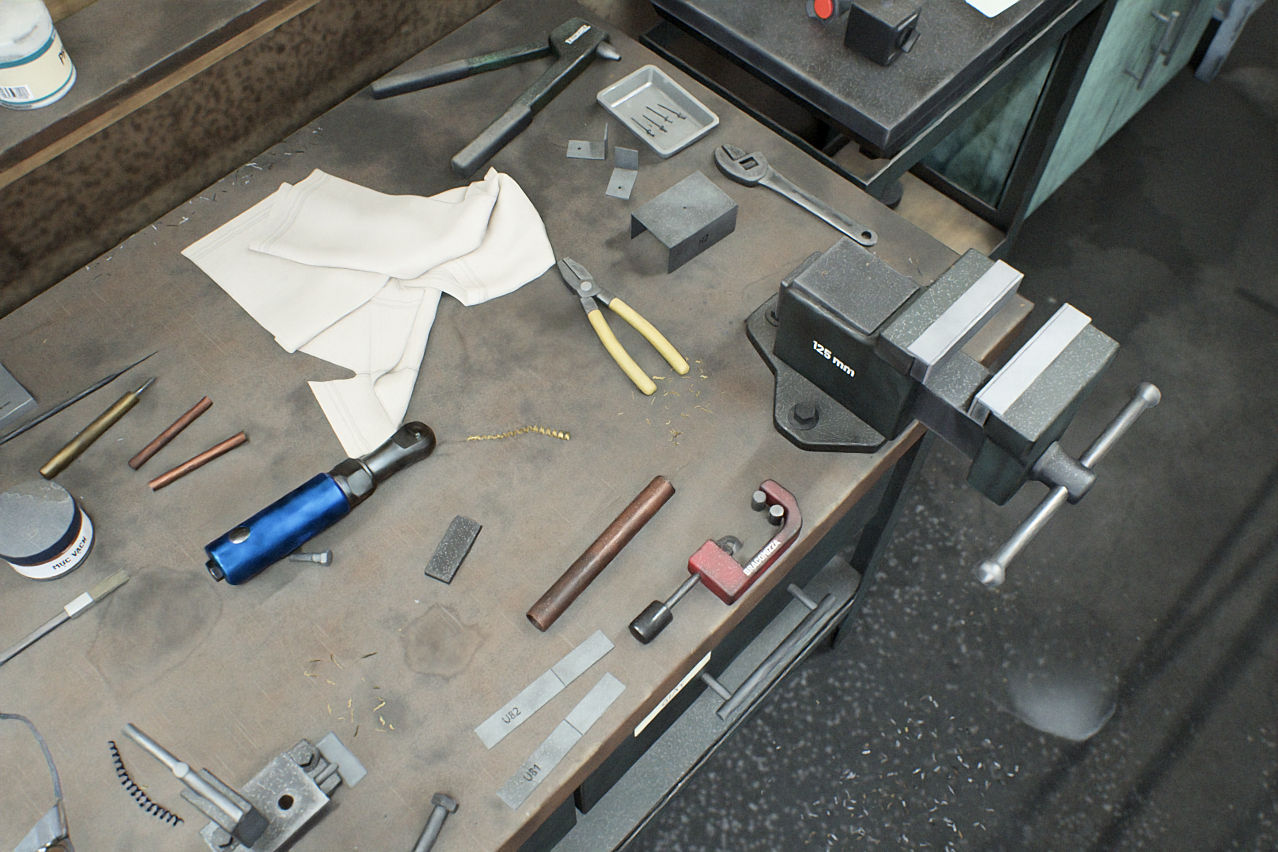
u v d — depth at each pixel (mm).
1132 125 2510
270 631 975
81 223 1168
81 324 1137
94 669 956
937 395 990
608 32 1367
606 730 935
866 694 1844
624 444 1074
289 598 991
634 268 1183
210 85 1182
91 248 1196
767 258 1192
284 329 1121
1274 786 1777
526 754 924
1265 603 1934
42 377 1104
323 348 1124
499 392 1102
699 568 985
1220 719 1830
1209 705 1842
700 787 1765
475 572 1006
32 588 992
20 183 1090
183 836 888
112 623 977
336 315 1132
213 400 1094
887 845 1724
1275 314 2249
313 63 1266
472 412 1090
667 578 1005
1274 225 2367
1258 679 1865
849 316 996
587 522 1032
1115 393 2148
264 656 964
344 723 935
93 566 1004
